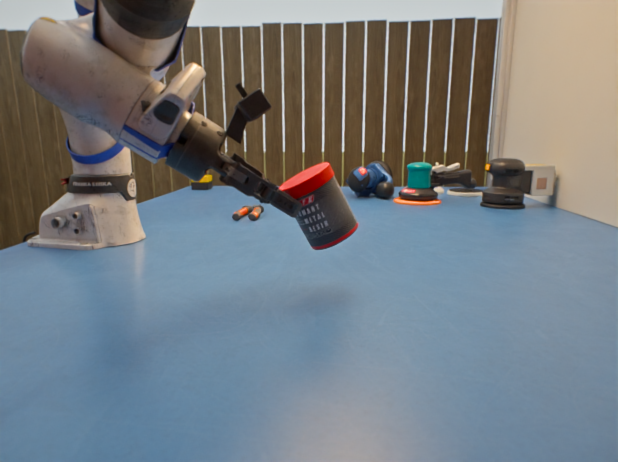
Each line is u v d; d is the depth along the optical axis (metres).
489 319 0.539
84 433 0.337
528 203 1.427
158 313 0.561
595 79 1.159
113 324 0.530
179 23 0.499
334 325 0.523
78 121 0.843
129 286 0.662
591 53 1.180
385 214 1.245
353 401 0.375
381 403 0.372
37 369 0.430
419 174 1.419
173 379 0.410
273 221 1.152
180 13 0.486
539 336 0.494
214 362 0.440
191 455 0.313
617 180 1.061
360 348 0.467
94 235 0.887
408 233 1.006
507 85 1.747
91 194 0.883
